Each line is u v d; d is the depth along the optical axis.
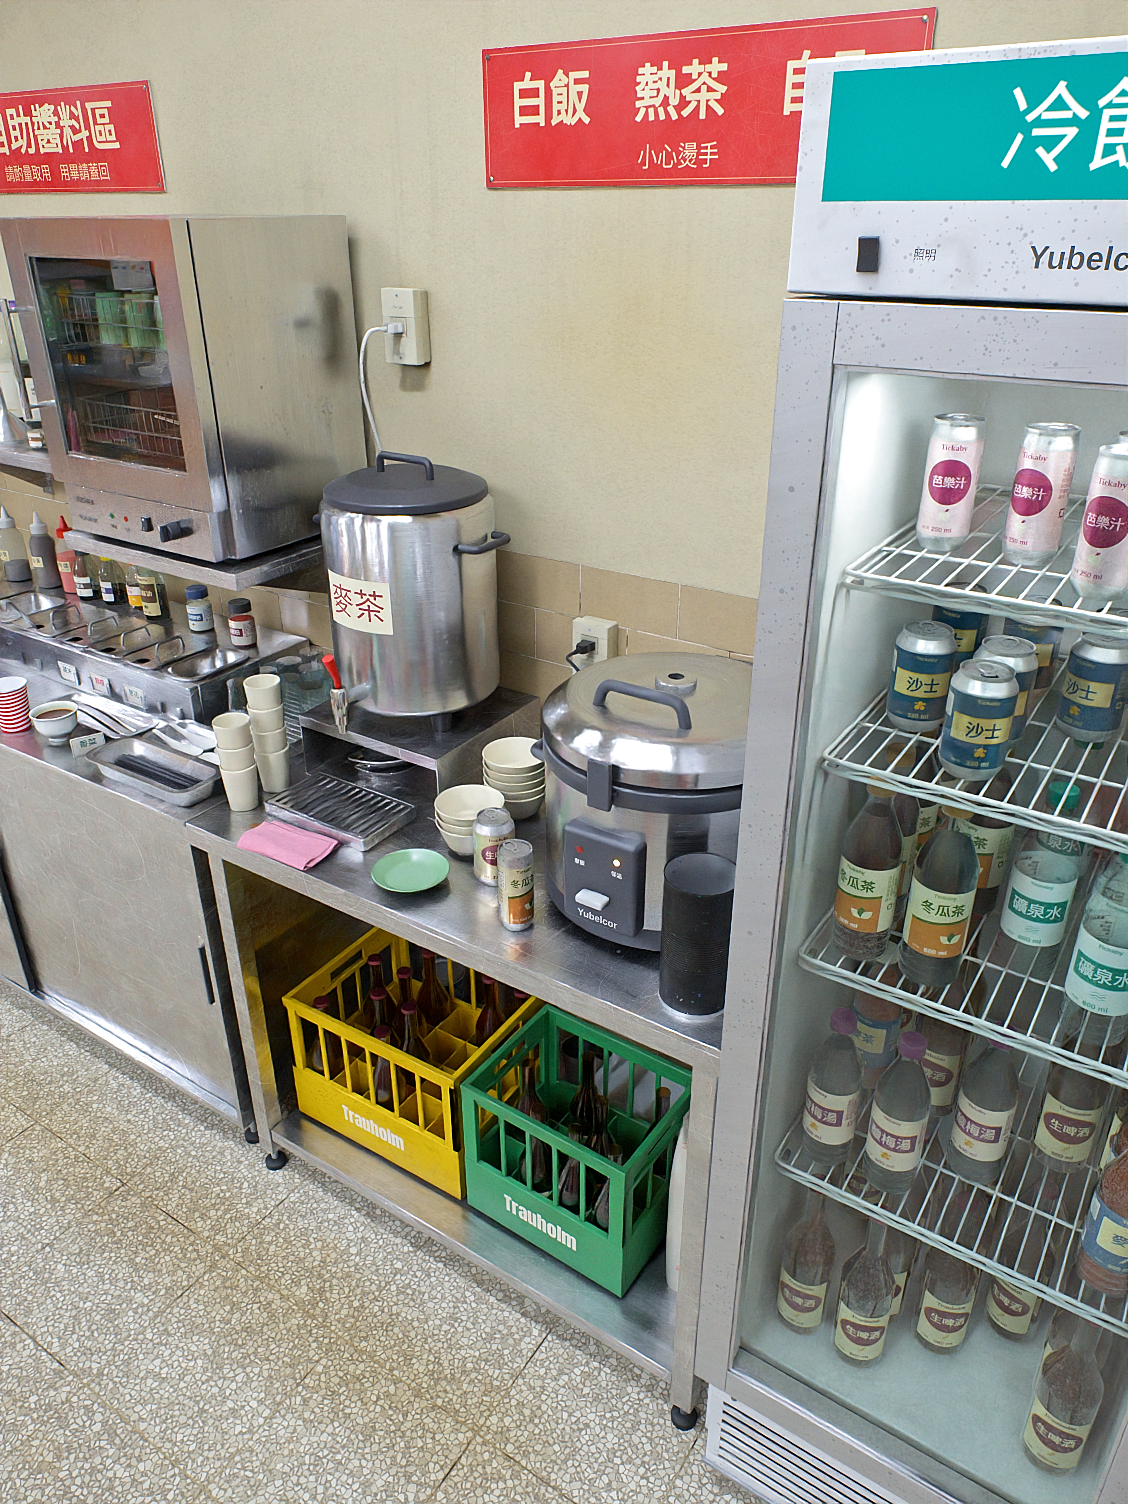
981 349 0.854
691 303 1.644
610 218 1.664
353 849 1.814
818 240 0.895
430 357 1.953
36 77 2.242
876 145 0.843
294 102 1.908
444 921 1.631
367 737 1.911
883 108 0.831
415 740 1.899
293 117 1.922
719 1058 1.386
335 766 2.074
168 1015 2.285
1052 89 0.768
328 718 1.981
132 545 2.017
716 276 1.606
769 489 0.998
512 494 1.969
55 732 2.154
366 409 2.087
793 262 0.912
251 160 2.011
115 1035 2.480
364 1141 2.156
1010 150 0.796
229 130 2.013
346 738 1.944
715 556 1.787
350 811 1.877
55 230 1.771
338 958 2.223
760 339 1.606
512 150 1.706
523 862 1.551
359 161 1.880
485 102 1.700
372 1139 2.137
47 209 2.379
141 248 1.676
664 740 1.418
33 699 2.368
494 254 1.801
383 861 1.745
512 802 1.848
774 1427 1.559
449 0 1.675
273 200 2.018
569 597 1.988
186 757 2.019
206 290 1.702
